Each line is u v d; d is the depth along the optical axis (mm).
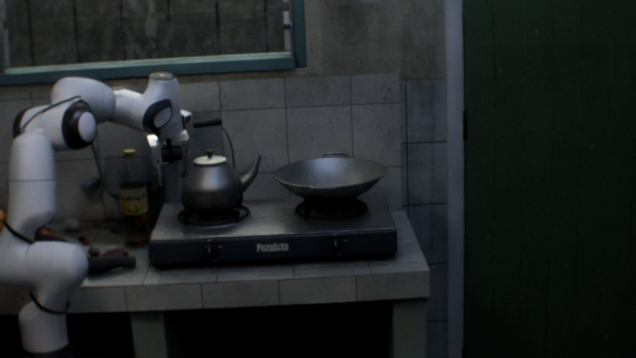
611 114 3025
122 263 2582
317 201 2659
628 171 3074
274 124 2990
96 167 3004
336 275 2505
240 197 2688
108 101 2368
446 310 3170
